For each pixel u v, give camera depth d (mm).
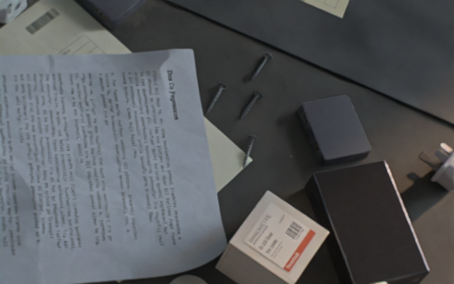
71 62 1066
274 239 969
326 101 1092
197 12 1122
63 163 1015
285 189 1053
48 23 1081
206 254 994
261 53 1119
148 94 1067
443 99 1137
